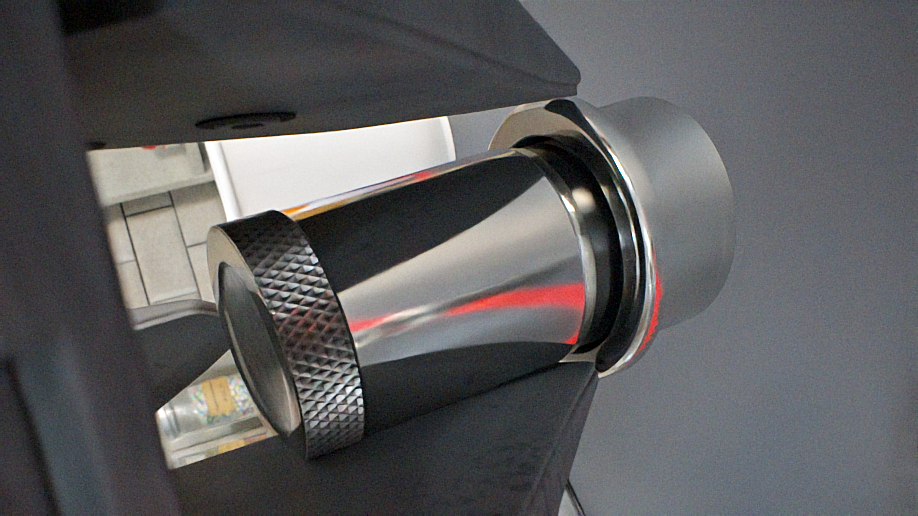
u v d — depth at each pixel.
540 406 0.088
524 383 0.096
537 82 0.073
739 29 0.185
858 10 0.152
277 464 0.085
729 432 0.238
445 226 0.083
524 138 0.098
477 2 0.055
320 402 0.079
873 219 0.163
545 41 0.074
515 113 0.098
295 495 0.077
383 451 0.083
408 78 0.056
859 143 0.161
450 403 0.092
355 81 0.055
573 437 0.086
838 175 0.169
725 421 0.238
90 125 0.060
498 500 0.070
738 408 0.230
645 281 0.088
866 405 0.180
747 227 0.203
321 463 0.083
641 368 0.280
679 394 0.260
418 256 0.081
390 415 0.086
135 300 1.625
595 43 0.248
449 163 0.091
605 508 0.351
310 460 0.084
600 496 0.353
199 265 1.656
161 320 0.130
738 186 0.201
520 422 0.085
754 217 0.199
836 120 0.165
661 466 0.287
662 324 0.100
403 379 0.083
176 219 1.683
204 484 0.083
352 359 0.078
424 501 0.072
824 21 0.160
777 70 0.177
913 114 0.147
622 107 0.097
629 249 0.088
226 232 0.080
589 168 0.089
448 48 0.051
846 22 0.155
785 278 0.194
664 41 0.214
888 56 0.149
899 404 0.171
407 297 0.080
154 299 1.631
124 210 1.679
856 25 0.153
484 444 0.081
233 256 0.080
